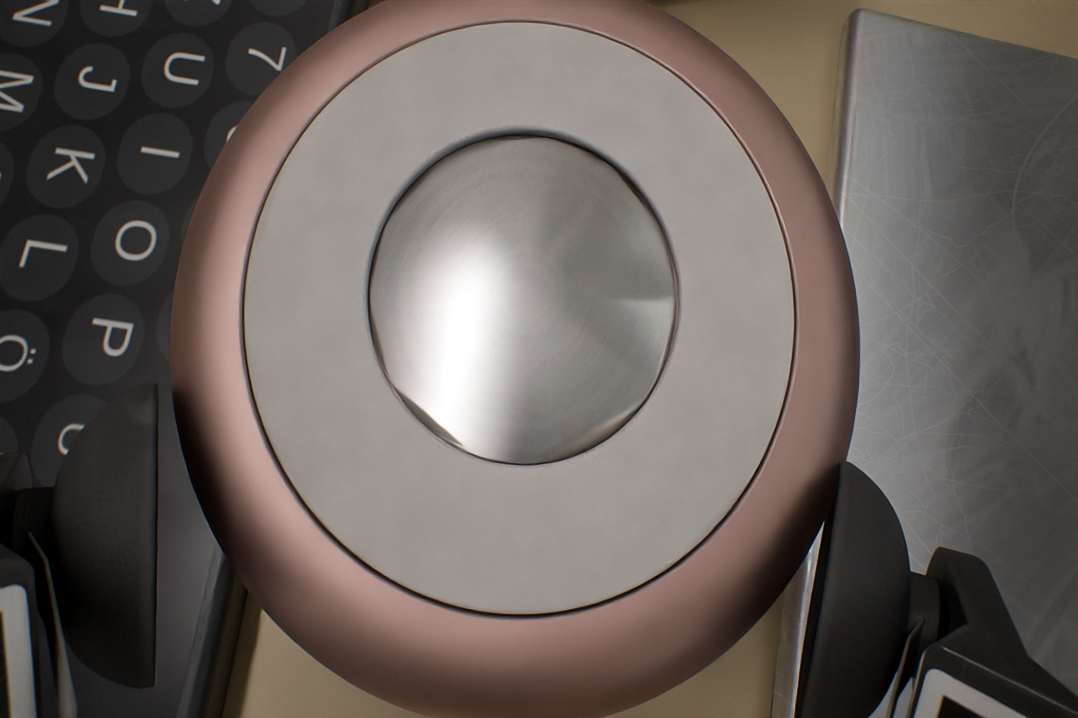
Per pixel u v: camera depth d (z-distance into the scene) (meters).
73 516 0.089
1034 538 0.191
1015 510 0.193
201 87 0.203
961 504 0.192
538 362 0.109
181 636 0.168
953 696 0.079
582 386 0.108
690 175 0.116
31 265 0.188
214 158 0.198
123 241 0.191
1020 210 0.215
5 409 0.179
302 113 0.116
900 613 0.098
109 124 0.199
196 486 0.106
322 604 0.099
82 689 0.165
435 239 0.113
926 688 0.080
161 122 0.200
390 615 0.098
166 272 0.189
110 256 0.190
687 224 0.114
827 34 0.241
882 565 0.097
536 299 0.111
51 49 0.203
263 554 0.100
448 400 0.107
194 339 0.107
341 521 0.100
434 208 0.114
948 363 0.202
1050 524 0.192
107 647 0.090
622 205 0.116
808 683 0.096
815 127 0.232
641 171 0.116
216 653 0.170
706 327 0.110
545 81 0.119
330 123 0.115
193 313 0.108
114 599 0.088
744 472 0.105
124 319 0.186
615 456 0.105
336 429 0.103
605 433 0.107
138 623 0.089
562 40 0.121
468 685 0.098
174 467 0.177
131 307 0.187
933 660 0.080
